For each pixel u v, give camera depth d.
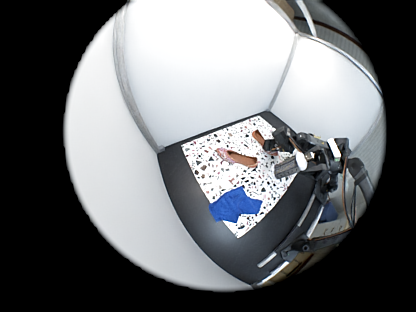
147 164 0.273
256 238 0.223
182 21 0.148
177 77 0.303
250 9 0.176
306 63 0.469
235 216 0.304
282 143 0.391
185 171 0.425
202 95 0.433
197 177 0.415
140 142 0.279
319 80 0.442
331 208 0.510
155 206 0.170
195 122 0.526
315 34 0.216
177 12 0.109
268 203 0.353
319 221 0.511
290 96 0.737
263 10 0.184
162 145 0.472
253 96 0.677
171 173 0.400
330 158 0.181
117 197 0.061
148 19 0.076
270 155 0.569
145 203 0.135
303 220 0.251
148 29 0.107
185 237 0.173
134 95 0.232
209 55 0.306
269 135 0.704
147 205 0.138
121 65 0.119
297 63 0.536
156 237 0.075
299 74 0.572
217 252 0.166
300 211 0.298
